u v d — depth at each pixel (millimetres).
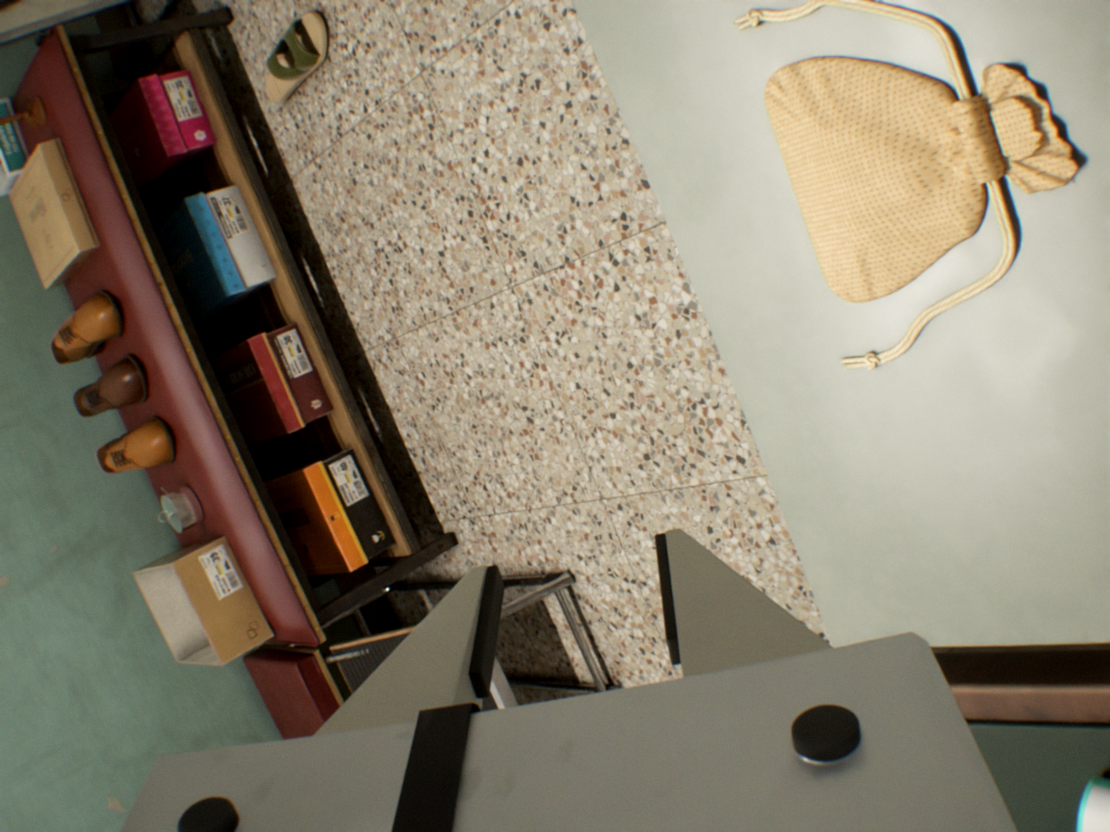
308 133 2003
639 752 91
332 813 92
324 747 102
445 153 1731
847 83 343
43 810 1941
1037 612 373
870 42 337
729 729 91
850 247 363
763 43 367
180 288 2136
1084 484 341
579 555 1897
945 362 365
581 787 88
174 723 2151
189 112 2006
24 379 2071
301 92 1967
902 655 94
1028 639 381
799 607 1549
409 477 2226
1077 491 344
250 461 1927
